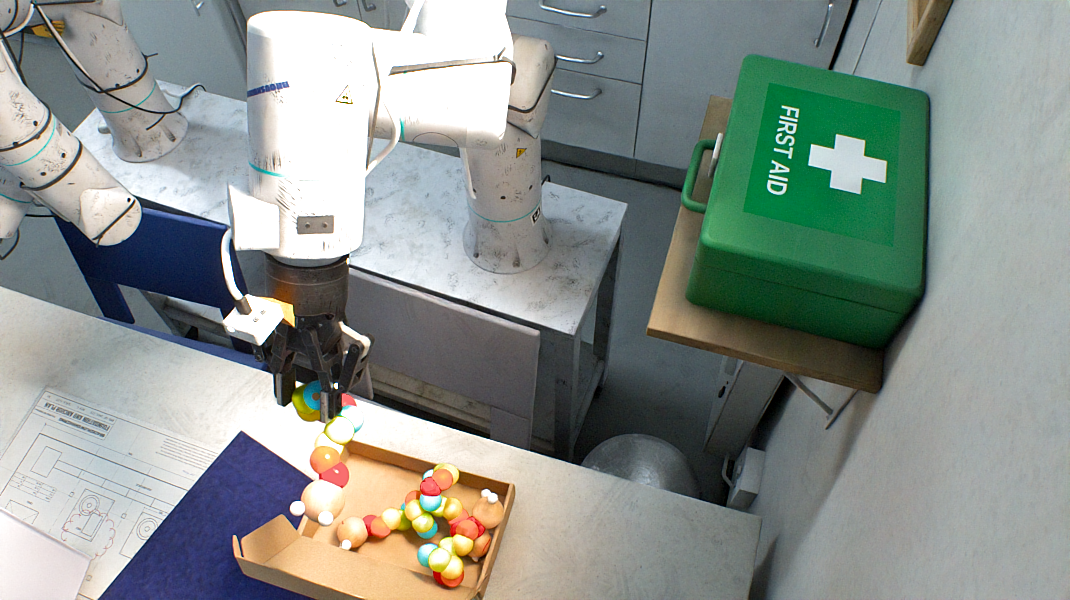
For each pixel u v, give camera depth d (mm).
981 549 448
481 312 1216
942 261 668
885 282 696
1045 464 399
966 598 449
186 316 1911
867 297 713
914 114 817
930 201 749
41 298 2205
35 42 2887
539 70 981
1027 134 535
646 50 1927
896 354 740
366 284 1265
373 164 700
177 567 1038
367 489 1098
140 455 1137
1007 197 549
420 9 685
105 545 1060
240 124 1520
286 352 719
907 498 603
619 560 1039
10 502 1095
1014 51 597
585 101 2117
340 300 681
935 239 704
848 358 777
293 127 578
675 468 1486
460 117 672
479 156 1094
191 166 1460
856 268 705
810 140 796
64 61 2818
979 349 536
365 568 954
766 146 793
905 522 593
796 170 773
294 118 575
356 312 1330
